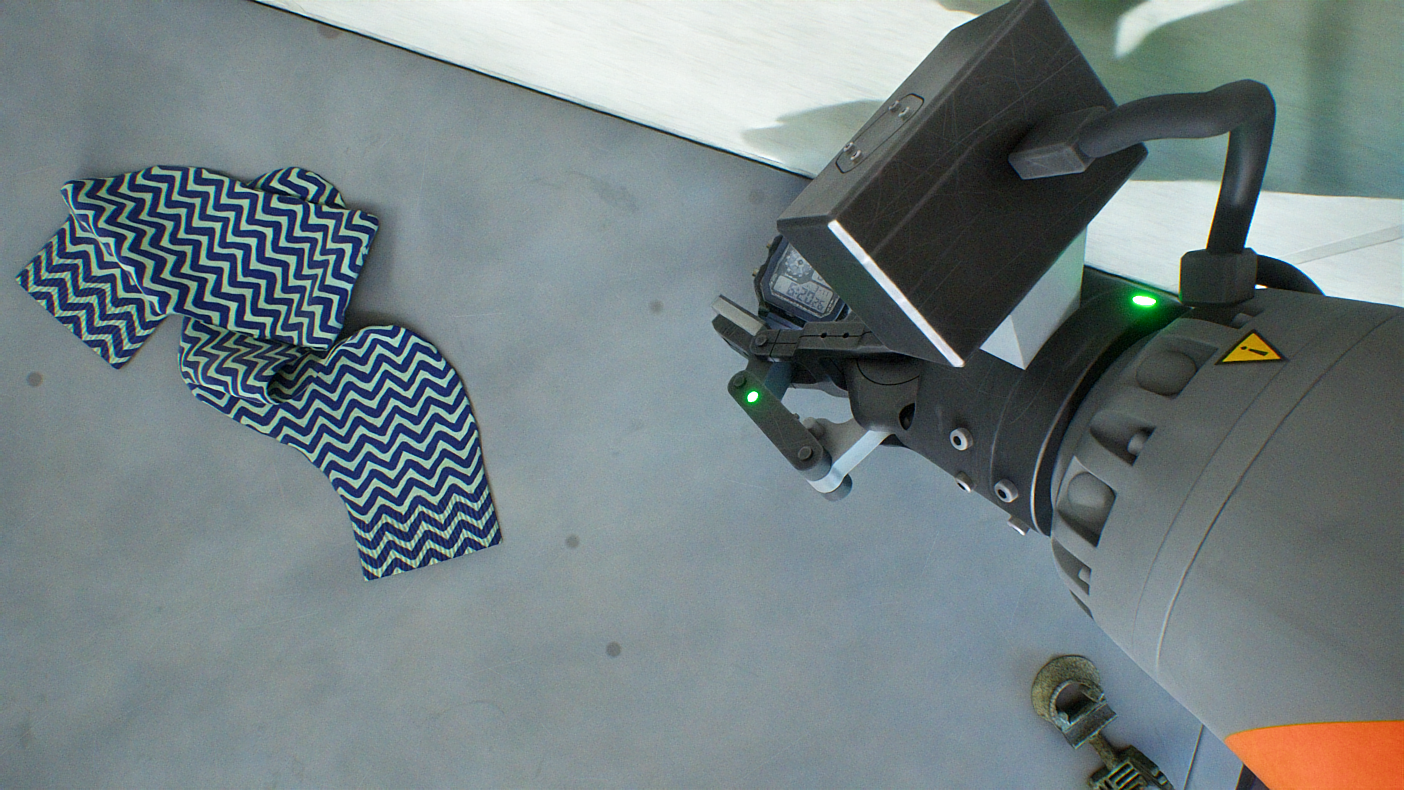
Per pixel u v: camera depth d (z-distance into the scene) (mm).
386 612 367
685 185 376
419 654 367
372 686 366
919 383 228
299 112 376
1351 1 163
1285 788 149
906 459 372
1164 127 124
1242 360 158
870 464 371
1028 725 368
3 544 367
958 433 214
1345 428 139
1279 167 235
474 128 376
